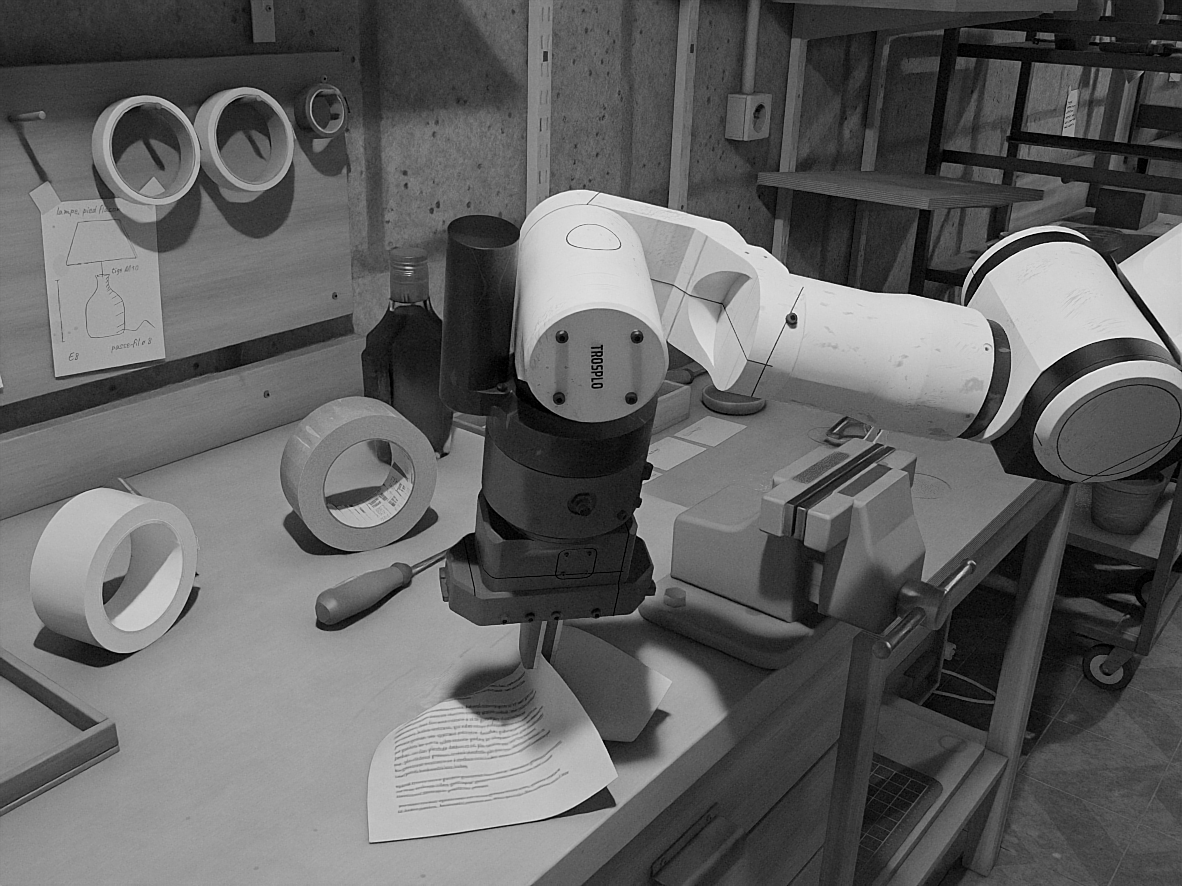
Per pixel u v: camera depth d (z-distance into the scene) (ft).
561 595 2.126
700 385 5.430
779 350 1.815
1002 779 5.885
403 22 3.982
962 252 8.996
